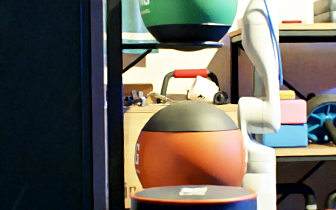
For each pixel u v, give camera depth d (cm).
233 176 161.2
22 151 133.8
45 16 133.9
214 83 275.8
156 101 309.0
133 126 262.6
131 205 134.6
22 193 133.9
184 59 309.9
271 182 216.2
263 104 214.9
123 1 299.4
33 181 134.1
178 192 136.0
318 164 311.6
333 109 287.8
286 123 276.0
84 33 134.6
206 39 162.7
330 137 281.6
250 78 312.8
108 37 164.5
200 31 160.6
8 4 133.2
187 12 158.6
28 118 133.9
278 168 314.6
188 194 133.2
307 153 269.6
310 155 270.5
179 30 160.4
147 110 263.0
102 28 134.9
